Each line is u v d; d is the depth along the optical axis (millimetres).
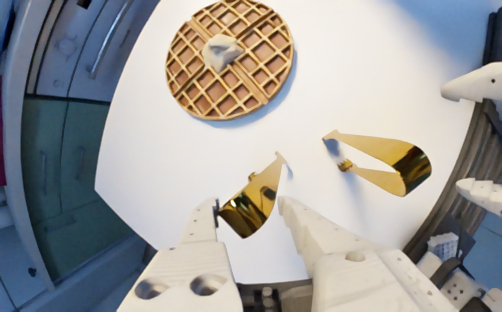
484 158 119
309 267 56
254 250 230
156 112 229
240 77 184
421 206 174
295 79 188
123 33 350
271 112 199
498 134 99
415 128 164
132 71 230
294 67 186
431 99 152
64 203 402
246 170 215
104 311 710
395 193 70
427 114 157
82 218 515
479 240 397
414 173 55
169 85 202
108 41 289
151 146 239
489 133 106
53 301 326
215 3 174
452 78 136
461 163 140
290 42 166
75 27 209
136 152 247
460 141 146
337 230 57
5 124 135
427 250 145
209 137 218
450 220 133
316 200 203
